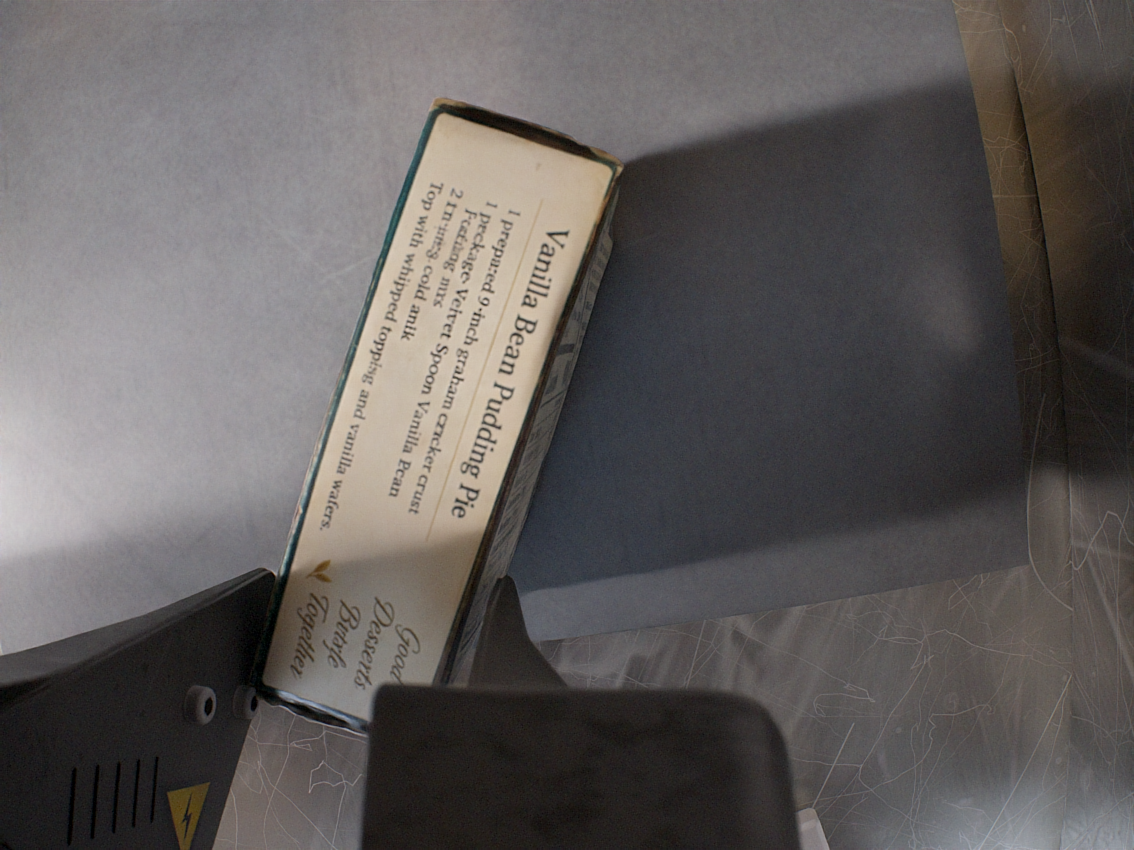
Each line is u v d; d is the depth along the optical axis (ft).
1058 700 0.708
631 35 0.667
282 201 0.699
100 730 0.294
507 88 0.678
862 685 0.717
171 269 0.712
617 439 0.701
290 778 0.763
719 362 0.689
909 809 0.726
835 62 0.658
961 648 0.708
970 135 0.656
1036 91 0.617
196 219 0.706
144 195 0.707
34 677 0.258
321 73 0.686
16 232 0.719
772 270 0.679
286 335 0.710
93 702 0.291
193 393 0.721
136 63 0.696
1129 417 0.567
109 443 0.732
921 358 0.677
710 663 0.724
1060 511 0.692
